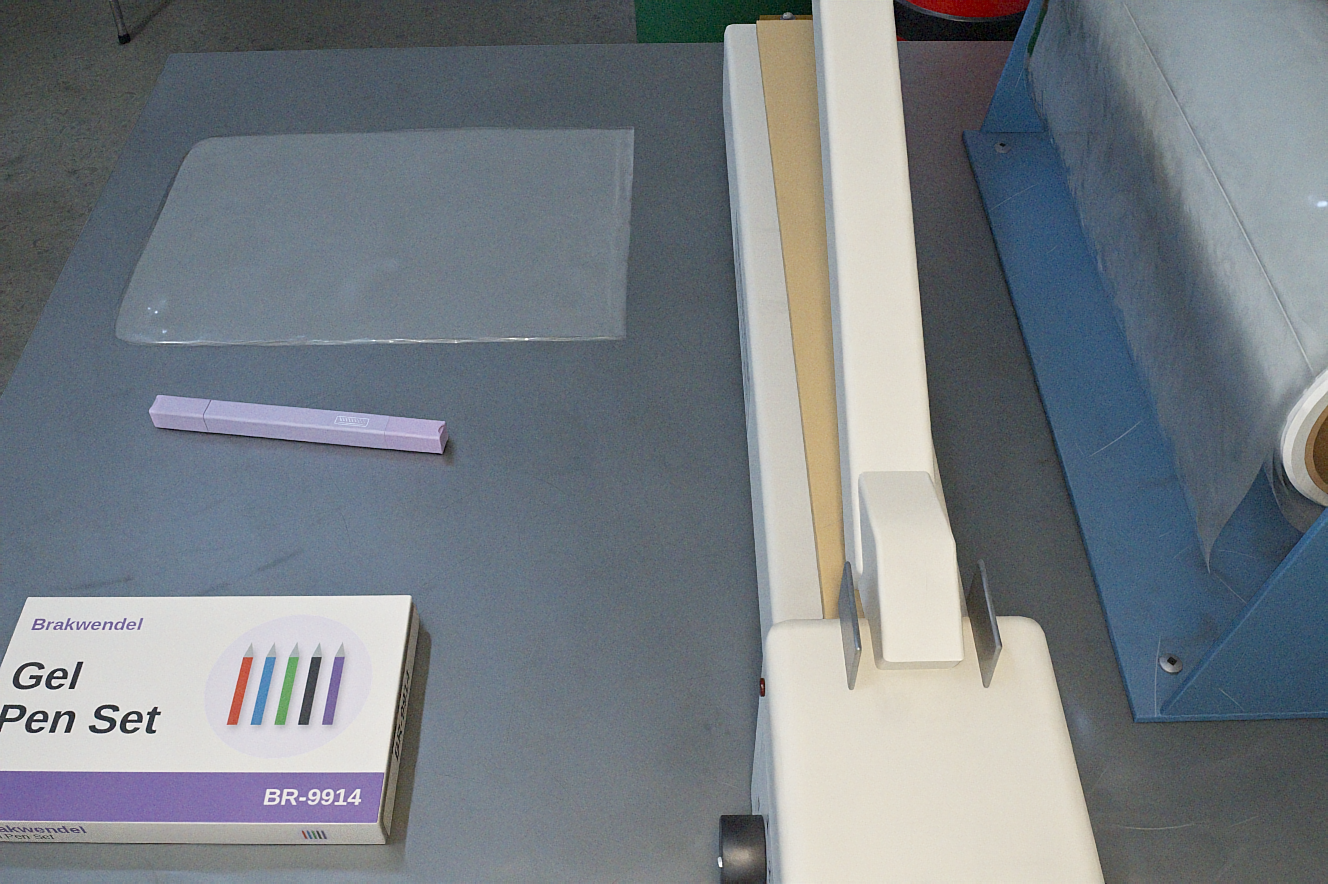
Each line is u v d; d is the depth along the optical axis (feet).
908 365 1.394
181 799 1.515
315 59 2.780
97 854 1.528
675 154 2.514
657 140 2.548
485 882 1.504
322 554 1.842
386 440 1.964
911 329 1.408
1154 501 1.873
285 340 2.153
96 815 1.500
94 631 1.682
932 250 2.303
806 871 1.109
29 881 1.503
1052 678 1.246
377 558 1.837
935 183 2.442
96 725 1.584
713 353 2.123
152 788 1.525
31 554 1.846
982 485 1.920
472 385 2.077
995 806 1.147
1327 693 1.593
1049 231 2.313
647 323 2.175
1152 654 1.692
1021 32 2.367
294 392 2.070
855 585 1.376
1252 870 1.499
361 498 1.914
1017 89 2.457
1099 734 1.629
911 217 1.458
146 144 2.565
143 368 2.113
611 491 1.919
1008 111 2.493
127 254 2.321
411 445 1.965
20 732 1.577
